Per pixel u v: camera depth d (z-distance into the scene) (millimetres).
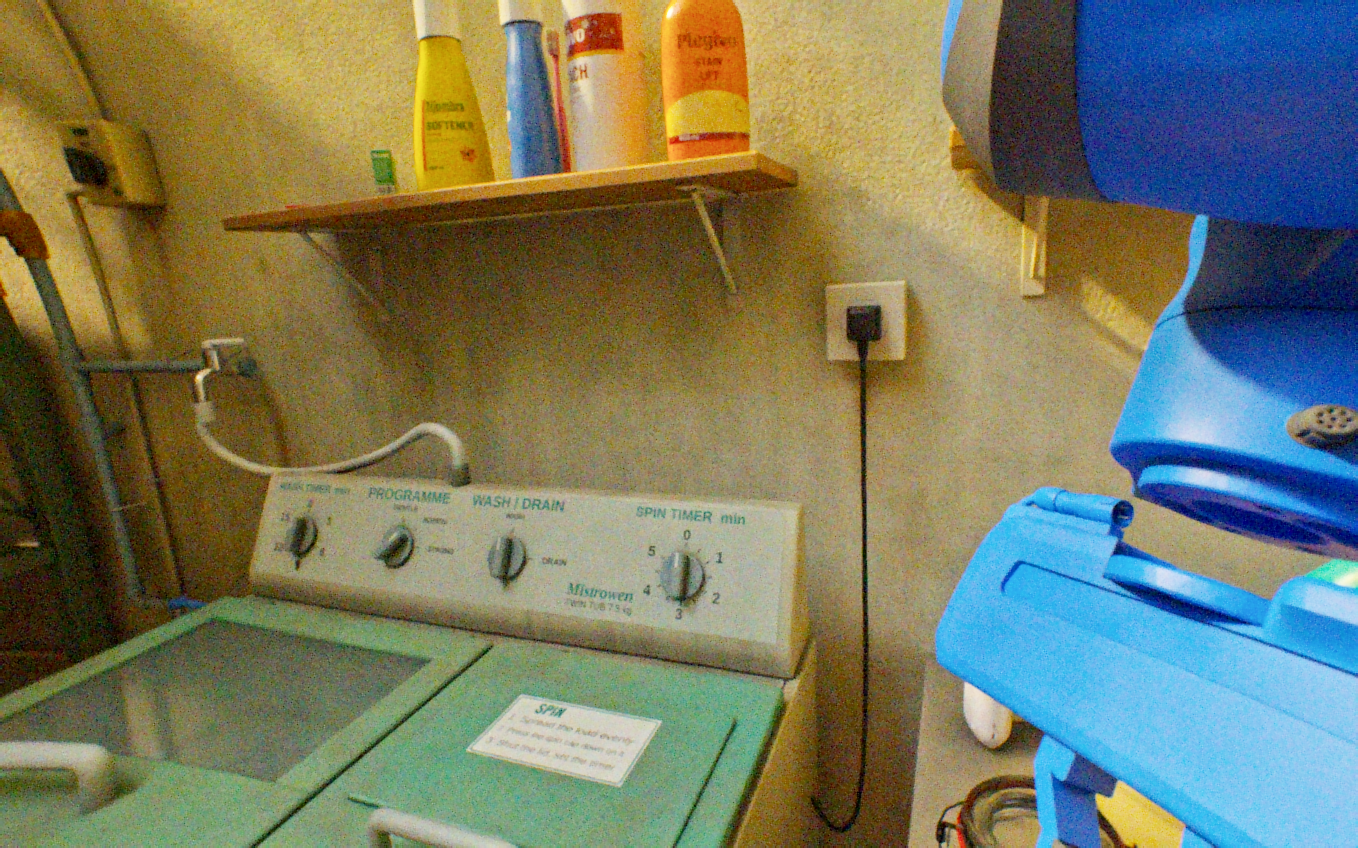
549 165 754
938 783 620
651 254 860
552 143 756
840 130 753
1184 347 220
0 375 1263
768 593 731
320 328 1078
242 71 1025
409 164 956
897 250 758
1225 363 206
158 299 1197
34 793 627
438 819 528
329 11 949
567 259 902
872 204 757
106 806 593
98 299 1248
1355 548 208
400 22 914
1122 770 208
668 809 526
